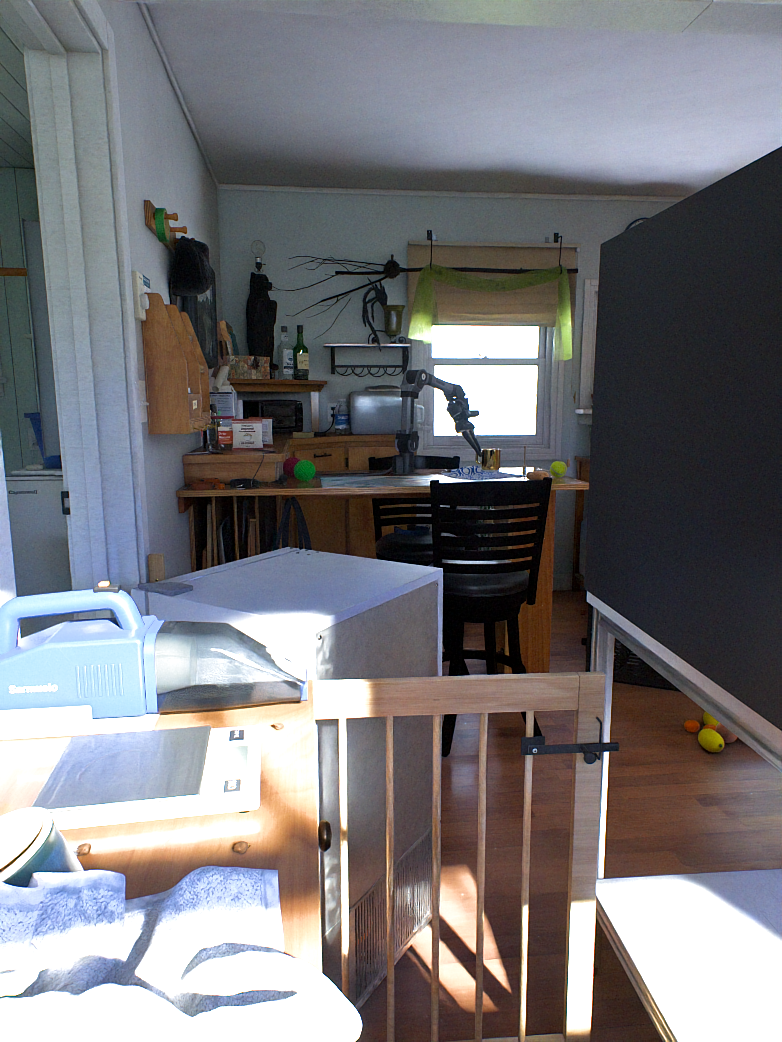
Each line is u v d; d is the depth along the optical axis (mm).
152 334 2079
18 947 462
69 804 676
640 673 3133
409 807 1589
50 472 3128
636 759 2513
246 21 2306
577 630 3880
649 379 1170
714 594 990
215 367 3332
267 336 3994
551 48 2487
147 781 714
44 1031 404
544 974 1591
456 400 3237
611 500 1329
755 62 2617
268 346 4019
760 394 881
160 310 2071
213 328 3324
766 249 866
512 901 1815
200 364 2570
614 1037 1441
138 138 2114
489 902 1811
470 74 2678
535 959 1632
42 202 1790
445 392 3226
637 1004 1517
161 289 2384
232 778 730
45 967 491
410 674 1539
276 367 4044
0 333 3632
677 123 3180
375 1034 1446
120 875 540
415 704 1187
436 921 1262
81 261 1799
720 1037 1175
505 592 2490
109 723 870
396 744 1515
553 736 2679
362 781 1416
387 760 1204
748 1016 1214
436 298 4216
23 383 3683
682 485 1070
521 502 2401
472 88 2798
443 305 4229
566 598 4489
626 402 1258
